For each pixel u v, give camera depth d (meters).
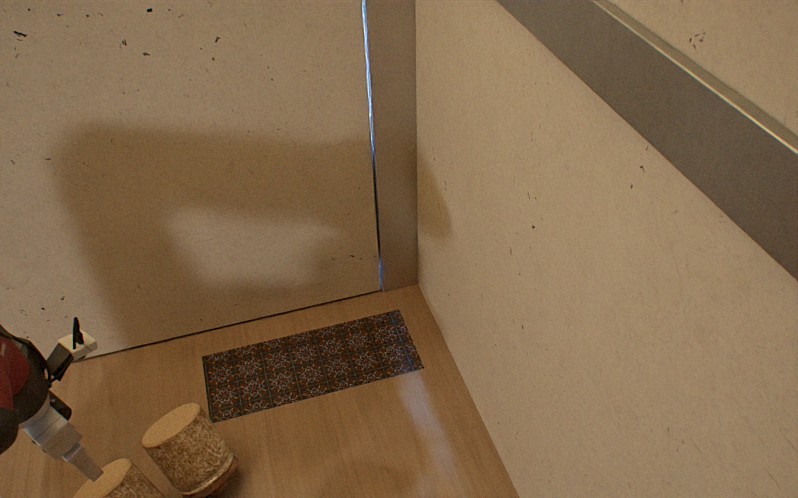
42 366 0.877
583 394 0.893
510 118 0.917
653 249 0.658
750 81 0.489
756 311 0.538
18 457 1.372
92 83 1.137
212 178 1.330
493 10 0.890
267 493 1.302
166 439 1.186
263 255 1.501
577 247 0.813
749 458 0.589
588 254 0.790
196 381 1.503
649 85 0.581
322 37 1.203
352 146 1.377
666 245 0.636
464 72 1.046
